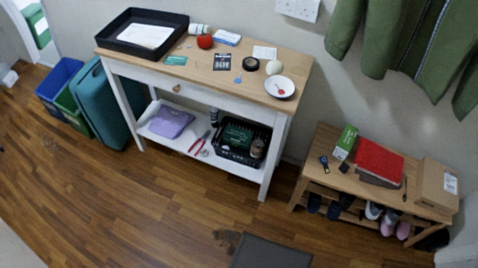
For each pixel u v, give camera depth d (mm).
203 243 1365
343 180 1082
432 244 1192
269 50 1018
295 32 979
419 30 674
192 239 1375
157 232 1388
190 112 1588
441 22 574
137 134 1534
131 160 1641
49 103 1614
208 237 1385
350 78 1026
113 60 1056
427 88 757
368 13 680
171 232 1393
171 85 1027
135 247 1328
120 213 1438
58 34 1633
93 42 1540
